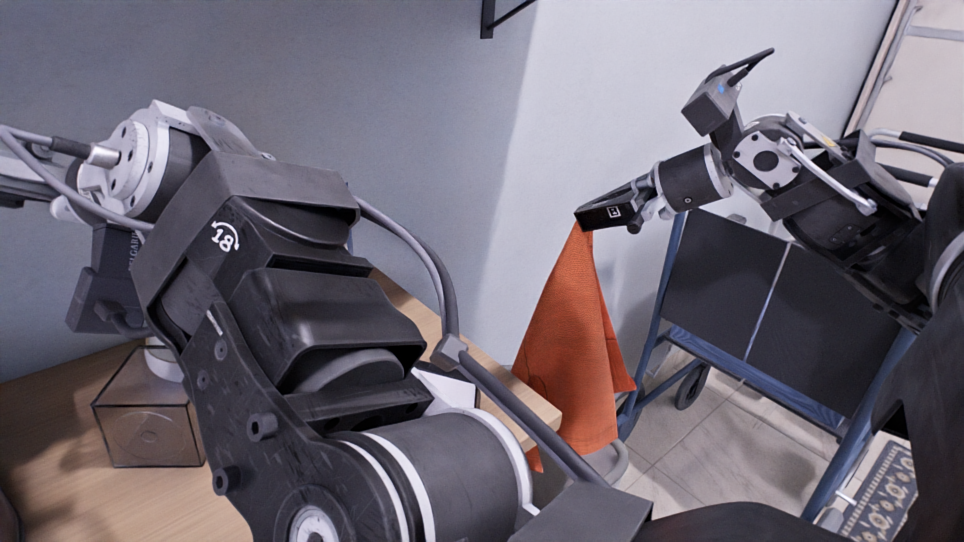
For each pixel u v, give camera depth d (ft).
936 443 0.697
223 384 0.625
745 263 3.723
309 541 0.530
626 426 4.950
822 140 1.529
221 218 0.730
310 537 0.530
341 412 0.626
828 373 3.513
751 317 3.799
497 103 2.949
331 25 2.181
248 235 0.713
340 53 2.252
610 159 3.899
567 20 3.044
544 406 1.925
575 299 2.138
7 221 1.757
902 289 1.523
